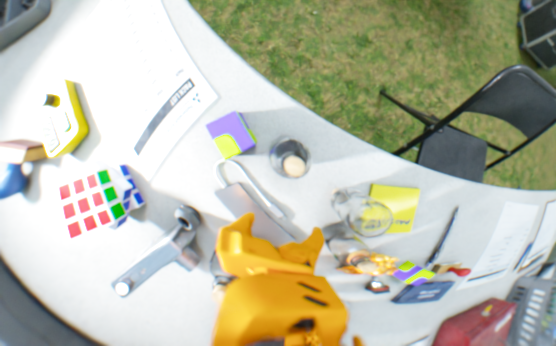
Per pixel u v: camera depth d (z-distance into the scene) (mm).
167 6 164
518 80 464
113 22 73
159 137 77
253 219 77
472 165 574
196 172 90
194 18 186
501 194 262
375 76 1080
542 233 193
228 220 70
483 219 213
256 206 108
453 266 112
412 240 157
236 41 772
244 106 177
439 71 1342
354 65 1051
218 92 166
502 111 519
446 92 1272
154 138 69
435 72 1319
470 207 225
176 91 130
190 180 75
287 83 815
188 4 188
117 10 86
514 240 179
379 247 135
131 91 71
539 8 2210
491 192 258
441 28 1595
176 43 155
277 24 934
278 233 94
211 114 147
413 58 1287
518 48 2179
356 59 1077
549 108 514
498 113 522
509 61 1912
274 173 151
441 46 1485
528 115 530
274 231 94
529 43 2030
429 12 1621
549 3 2093
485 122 1296
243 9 864
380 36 1246
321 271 68
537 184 1159
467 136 640
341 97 908
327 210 151
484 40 1847
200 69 164
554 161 1456
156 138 72
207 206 64
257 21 866
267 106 192
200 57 171
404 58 1250
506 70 427
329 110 851
